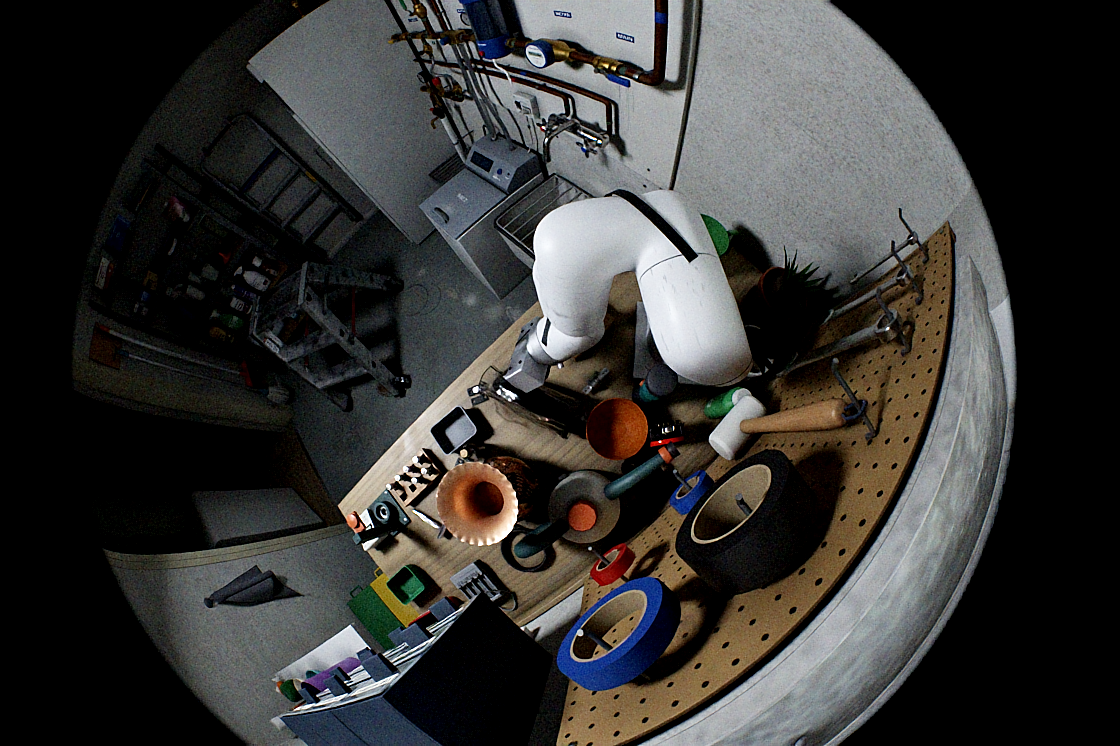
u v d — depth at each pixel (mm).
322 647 491
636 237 252
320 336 1286
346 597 1155
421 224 1774
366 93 890
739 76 323
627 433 661
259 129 895
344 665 431
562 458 684
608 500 546
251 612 649
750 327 578
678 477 381
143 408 717
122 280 584
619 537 633
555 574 637
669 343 252
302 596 943
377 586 1089
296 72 573
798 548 157
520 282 1739
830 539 154
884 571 72
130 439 1059
